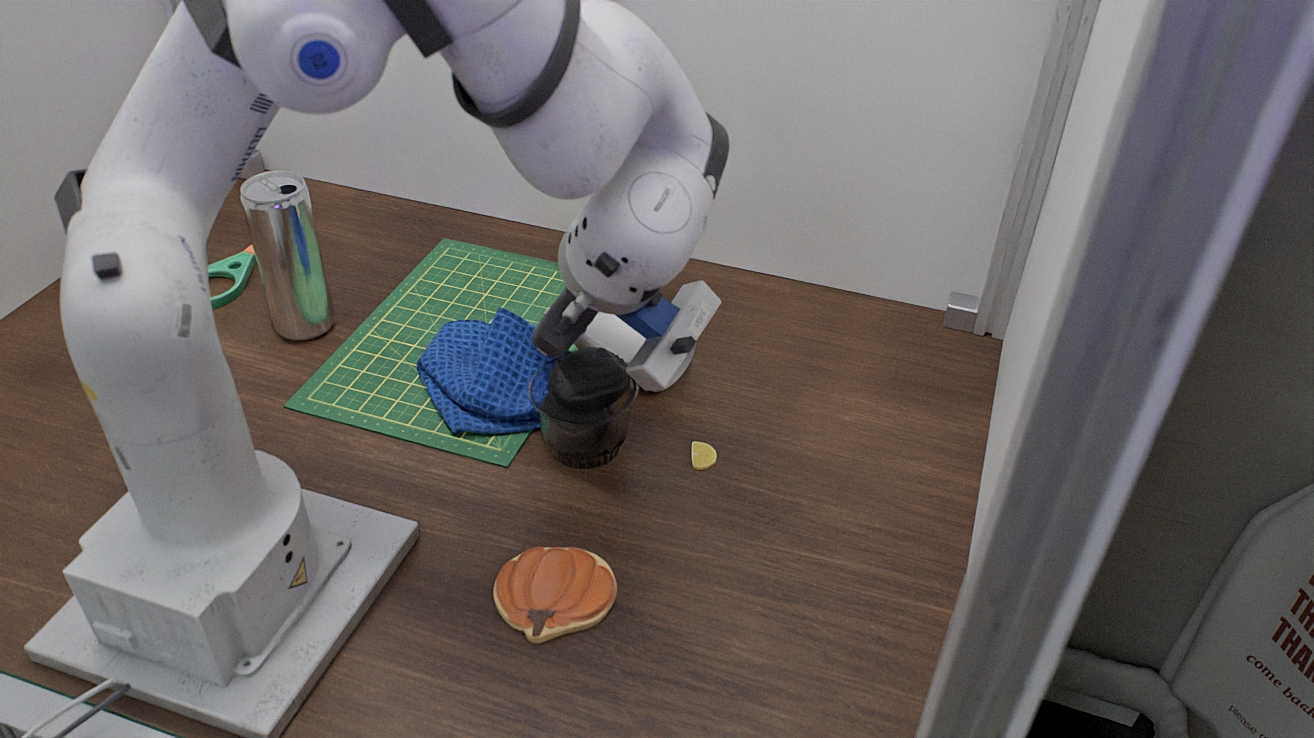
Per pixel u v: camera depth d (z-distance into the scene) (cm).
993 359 102.7
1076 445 33.5
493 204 119.9
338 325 104.6
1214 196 26.8
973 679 40.8
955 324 105.9
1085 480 33.3
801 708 72.4
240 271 109.5
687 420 94.9
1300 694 111.4
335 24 52.6
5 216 101.9
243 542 70.6
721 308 108.2
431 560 81.7
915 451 92.4
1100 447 32.4
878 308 108.8
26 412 93.7
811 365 101.4
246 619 69.6
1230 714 120.4
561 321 77.3
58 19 102.5
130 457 64.7
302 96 54.4
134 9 111.1
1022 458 33.6
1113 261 28.7
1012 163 97.0
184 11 63.2
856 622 78.1
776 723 71.5
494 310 106.7
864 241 107.0
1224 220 27.0
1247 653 116.3
